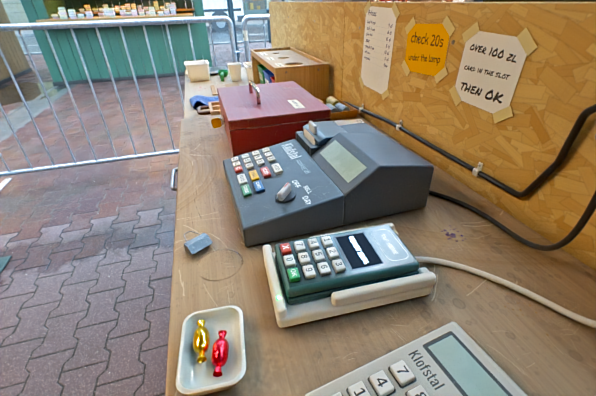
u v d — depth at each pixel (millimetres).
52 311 1477
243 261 423
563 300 357
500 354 306
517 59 458
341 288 340
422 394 255
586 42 374
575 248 426
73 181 2558
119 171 2692
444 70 597
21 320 1438
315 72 1076
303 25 1312
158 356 1276
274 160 566
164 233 1955
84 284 1615
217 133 835
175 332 335
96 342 1335
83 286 1603
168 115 3989
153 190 2407
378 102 848
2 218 2136
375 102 862
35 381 1202
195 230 483
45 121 3898
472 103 548
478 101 535
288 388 284
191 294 378
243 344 304
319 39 1171
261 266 415
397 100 762
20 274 1685
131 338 1347
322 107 708
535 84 440
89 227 2027
